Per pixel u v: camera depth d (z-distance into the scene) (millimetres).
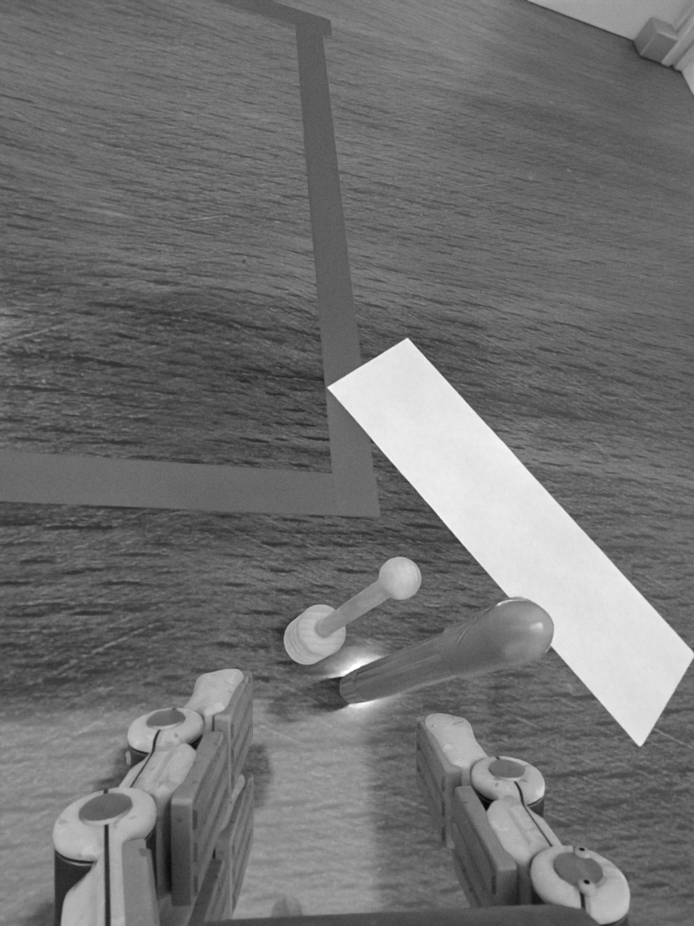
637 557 351
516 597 162
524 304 417
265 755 242
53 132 345
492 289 412
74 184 334
